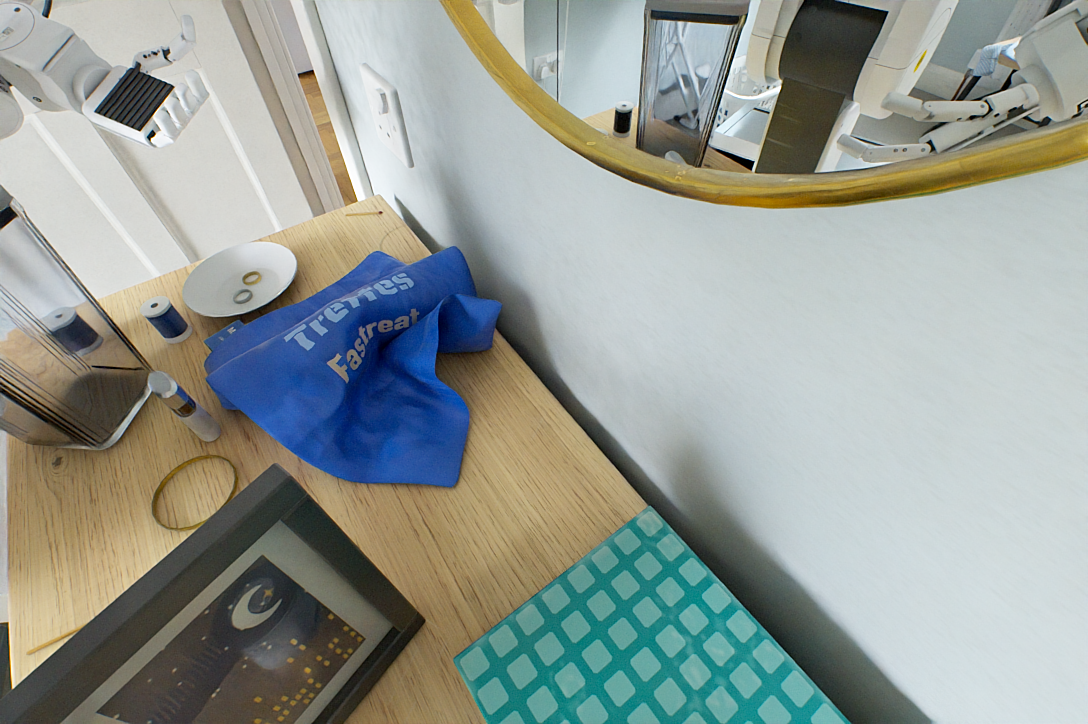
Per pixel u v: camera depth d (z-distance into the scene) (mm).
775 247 211
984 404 169
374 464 426
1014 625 197
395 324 461
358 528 395
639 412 382
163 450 444
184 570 203
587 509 399
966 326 163
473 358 499
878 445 213
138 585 202
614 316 348
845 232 183
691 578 300
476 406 463
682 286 273
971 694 231
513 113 338
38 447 450
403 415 450
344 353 421
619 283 324
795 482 268
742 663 272
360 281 566
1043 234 136
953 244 155
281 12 2927
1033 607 187
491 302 434
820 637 314
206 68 1311
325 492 415
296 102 1522
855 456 226
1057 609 179
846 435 225
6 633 615
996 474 176
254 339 496
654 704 262
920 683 257
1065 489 160
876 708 298
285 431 403
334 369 416
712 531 370
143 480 427
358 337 438
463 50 356
